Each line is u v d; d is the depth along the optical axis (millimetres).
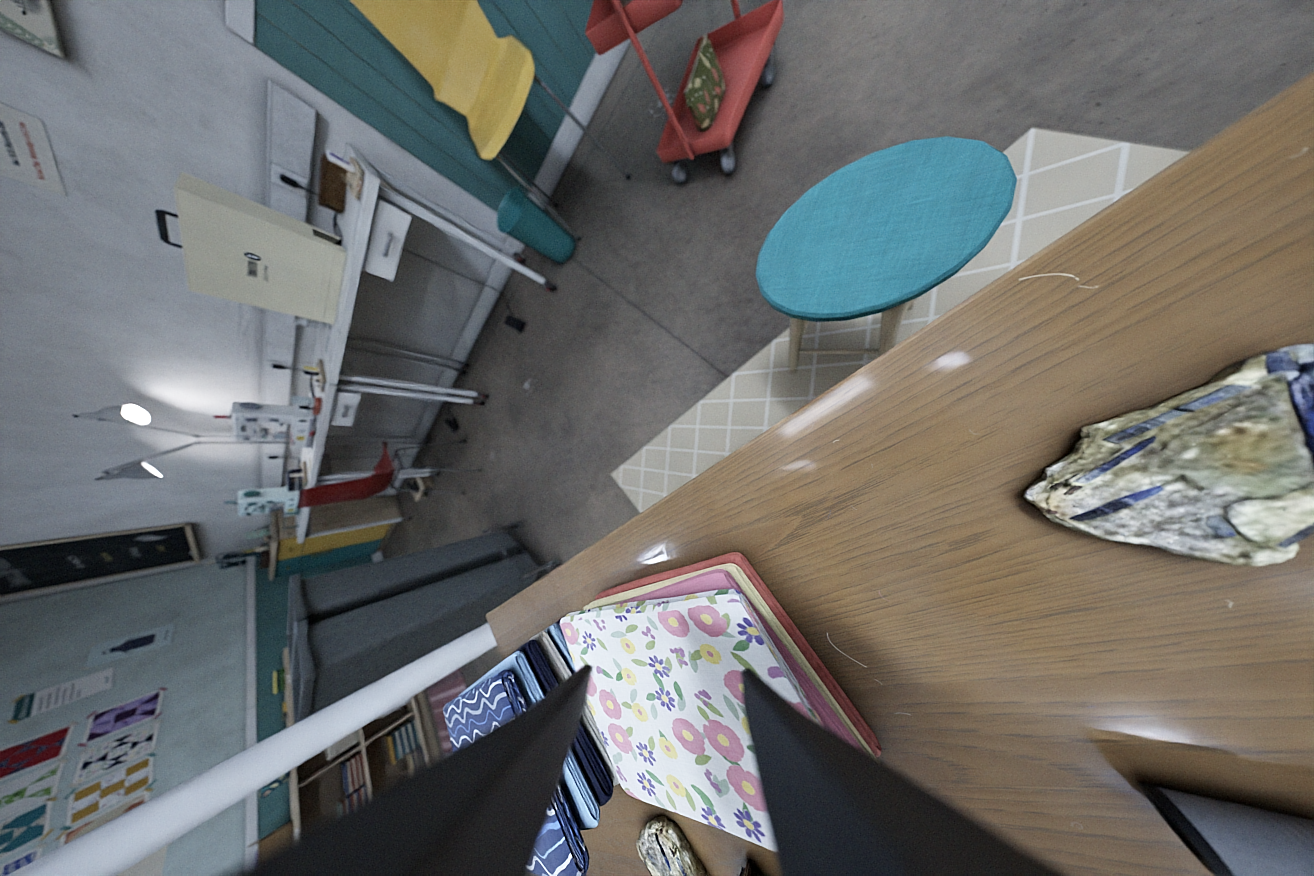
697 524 214
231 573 2844
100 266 1098
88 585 2348
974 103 657
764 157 926
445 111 1172
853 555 159
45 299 1102
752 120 948
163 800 506
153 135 937
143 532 2161
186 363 1460
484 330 2046
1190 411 96
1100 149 557
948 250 334
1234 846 87
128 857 460
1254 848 86
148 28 808
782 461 180
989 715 129
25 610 2139
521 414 1770
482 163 1351
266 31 881
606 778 203
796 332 590
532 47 1140
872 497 154
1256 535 87
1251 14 475
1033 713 122
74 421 1444
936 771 140
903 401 146
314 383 1690
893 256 363
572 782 194
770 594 178
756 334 943
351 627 937
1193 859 101
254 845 1968
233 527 2568
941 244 337
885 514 150
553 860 174
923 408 142
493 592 1260
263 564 2792
